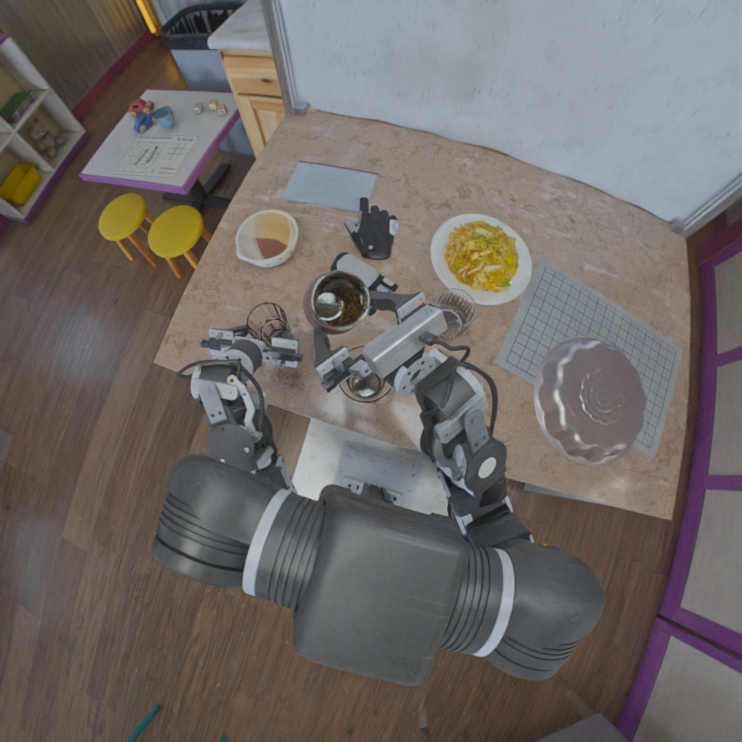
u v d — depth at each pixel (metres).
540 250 0.789
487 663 1.248
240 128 1.604
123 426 1.486
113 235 1.376
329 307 0.545
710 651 0.929
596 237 0.800
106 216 1.403
